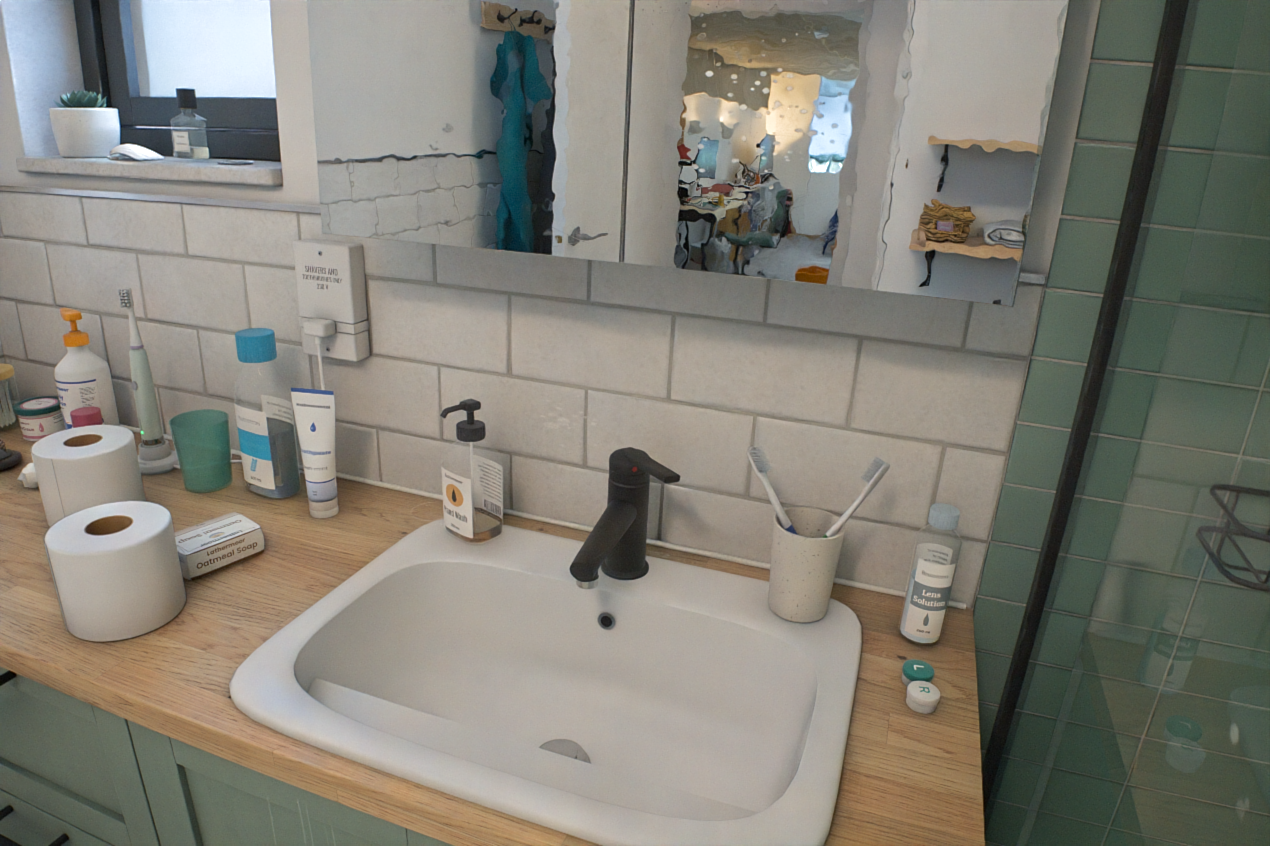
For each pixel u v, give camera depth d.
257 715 0.660
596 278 0.905
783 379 0.872
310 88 0.956
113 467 0.939
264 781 0.686
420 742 0.696
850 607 0.876
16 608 0.787
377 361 1.043
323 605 0.809
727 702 0.846
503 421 1.008
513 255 0.930
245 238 1.051
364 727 0.652
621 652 0.882
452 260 0.958
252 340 0.980
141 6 1.171
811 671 0.765
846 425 0.867
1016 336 0.779
